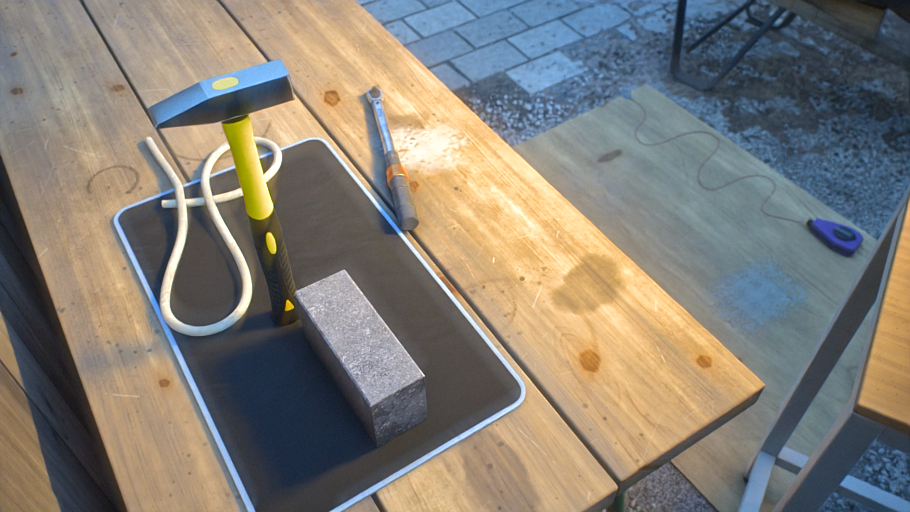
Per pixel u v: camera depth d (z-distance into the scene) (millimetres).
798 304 1889
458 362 834
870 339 847
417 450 764
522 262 937
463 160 1068
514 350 849
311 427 783
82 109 1154
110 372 836
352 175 1043
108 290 915
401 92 1177
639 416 792
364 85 1190
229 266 933
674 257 1998
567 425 787
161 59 1242
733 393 809
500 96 2499
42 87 1193
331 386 815
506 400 801
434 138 1100
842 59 2594
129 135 1112
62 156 1082
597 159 2265
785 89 2487
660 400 804
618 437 776
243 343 855
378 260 936
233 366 834
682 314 880
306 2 1359
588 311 885
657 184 2188
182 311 887
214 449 772
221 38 1282
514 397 803
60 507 781
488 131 1111
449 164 1061
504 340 859
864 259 1986
